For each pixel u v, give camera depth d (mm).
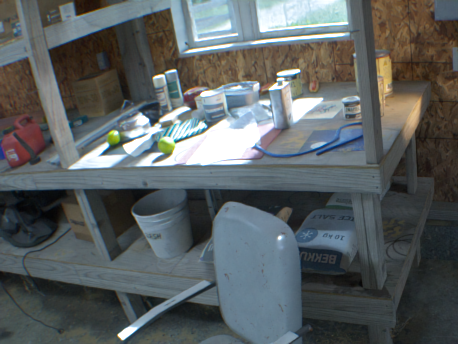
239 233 1588
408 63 2321
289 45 2400
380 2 2170
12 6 1940
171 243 2144
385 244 2138
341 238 2001
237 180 1682
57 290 2857
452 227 2669
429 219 2720
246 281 1651
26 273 2461
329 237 2008
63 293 2823
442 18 2052
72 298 2769
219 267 1721
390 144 1657
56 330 2513
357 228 1741
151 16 2446
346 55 2368
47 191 2872
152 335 2440
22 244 2392
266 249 1511
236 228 1590
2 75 2927
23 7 1454
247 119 1937
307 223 2120
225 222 1617
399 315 2444
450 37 2194
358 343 2303
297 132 1844
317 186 1618
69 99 2919
